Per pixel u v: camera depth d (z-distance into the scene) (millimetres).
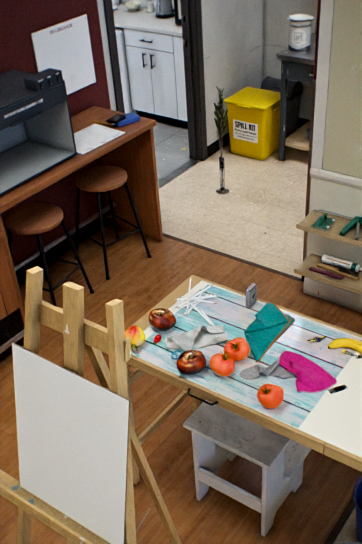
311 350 2479
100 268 4523
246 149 5750
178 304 2743
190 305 2732
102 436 1726
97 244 4769
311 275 3819
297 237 4719
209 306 2721
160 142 6126
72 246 4059
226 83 5701
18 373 1845
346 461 2101
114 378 1631
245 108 5518
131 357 2497
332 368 2397
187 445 3256
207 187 5383
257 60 5996
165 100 6243
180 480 3091
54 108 3723
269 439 2616
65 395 1757
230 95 5813
